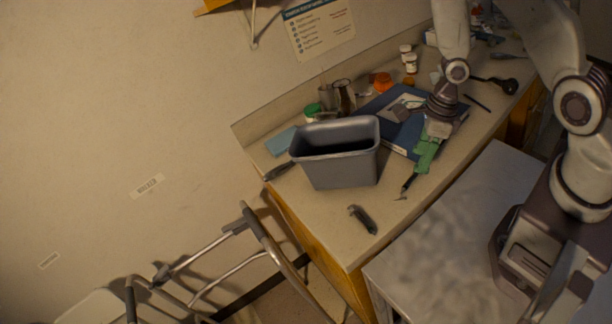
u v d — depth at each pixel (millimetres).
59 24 478
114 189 765
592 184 197
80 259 768
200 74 778
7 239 554
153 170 821
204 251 973
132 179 790
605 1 1301
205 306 1233
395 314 1020
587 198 209
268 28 826
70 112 596
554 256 246
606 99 163
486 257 433
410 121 712
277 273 1405
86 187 704
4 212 530
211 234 1061
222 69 809
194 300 1033
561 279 191
